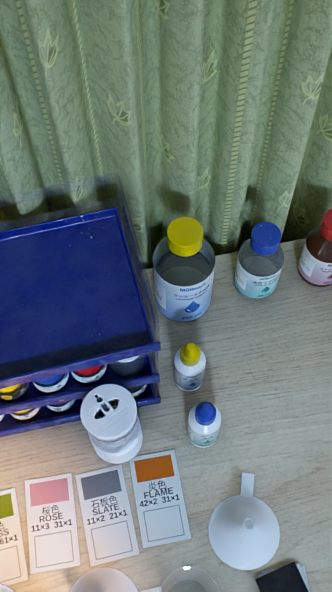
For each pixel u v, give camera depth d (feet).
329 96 2.060
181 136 1.952
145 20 1.703
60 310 1.878
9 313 1.874
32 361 1.804
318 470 2.084
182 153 2.015
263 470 2.085
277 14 1.793
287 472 2.082
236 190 2.227
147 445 2.126
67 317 1.867
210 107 2.050
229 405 2.188
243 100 1.867
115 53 1.634
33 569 1.947
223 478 2.074
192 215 2.290
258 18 1.615
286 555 1.965
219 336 2.309
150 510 2.025
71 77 1.721
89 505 2.033
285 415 2.171
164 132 2.046
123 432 1.849
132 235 1.896
